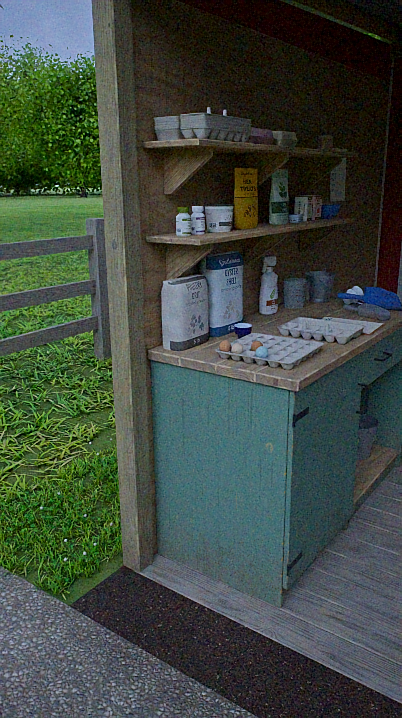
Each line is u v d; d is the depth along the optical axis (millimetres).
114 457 3123
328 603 2105
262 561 2073
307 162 2862
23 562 2310
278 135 2394
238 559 2139
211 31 2144
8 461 3199
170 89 2015
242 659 1867
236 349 1976
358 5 3027
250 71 2389
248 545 2093
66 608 2096
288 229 2380
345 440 2284
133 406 2082
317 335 2220
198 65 2116
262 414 1918
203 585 2204
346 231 3468
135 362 2052
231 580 2186
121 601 2129
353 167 3399
